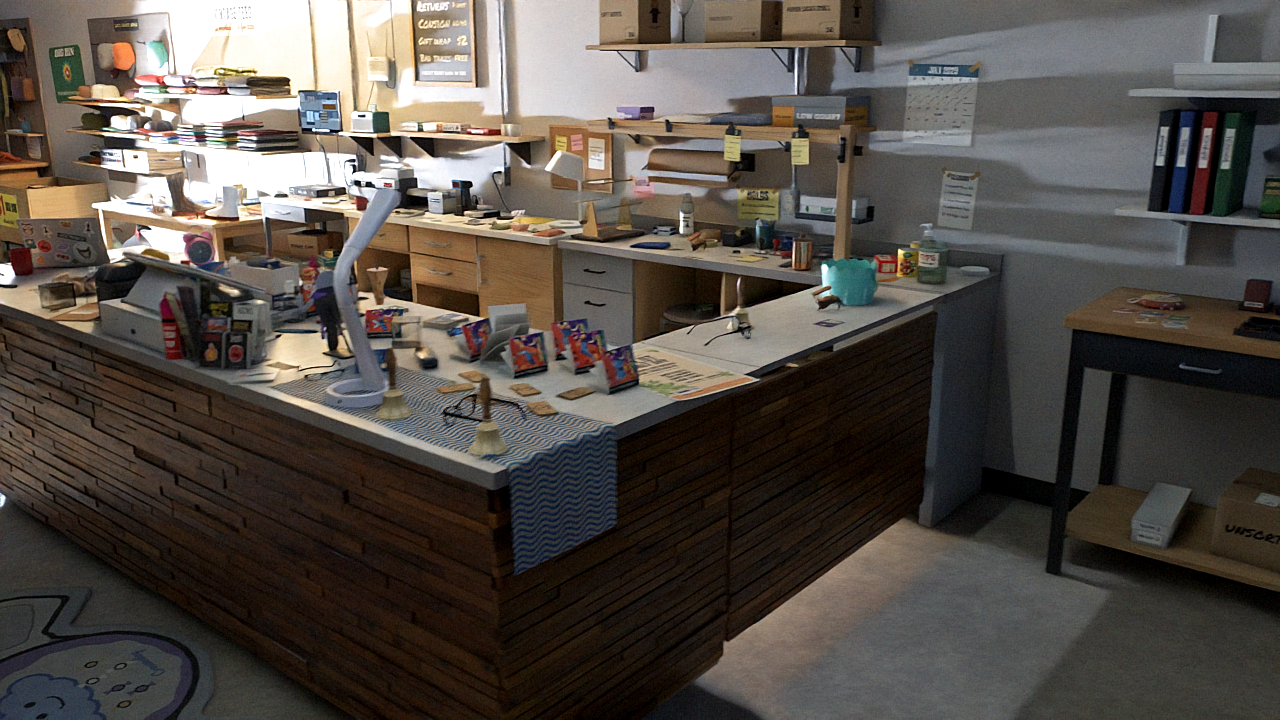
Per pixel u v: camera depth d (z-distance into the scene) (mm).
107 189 8763
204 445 2866
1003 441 4165
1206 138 3231
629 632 2564
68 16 8554
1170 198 3331
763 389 2859
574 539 2285
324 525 2552
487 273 5211
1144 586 3471
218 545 2951
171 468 3054
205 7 7215
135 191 8449
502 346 2812
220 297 3138
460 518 2197
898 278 3901
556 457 2195
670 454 2554
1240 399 3585
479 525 2161
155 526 3211
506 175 5618
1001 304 4052
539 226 5225
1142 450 3829
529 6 5295
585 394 2545
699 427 2638
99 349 3204
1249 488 3347
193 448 2910
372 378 2570
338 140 6561
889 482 3609
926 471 3872
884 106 4188
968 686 2920
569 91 5244
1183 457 3743
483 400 2147
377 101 6233
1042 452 4072
